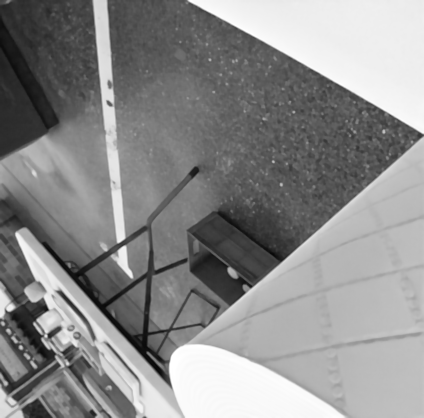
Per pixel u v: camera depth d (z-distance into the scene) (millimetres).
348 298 83
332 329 78
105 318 1531
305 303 87
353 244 98
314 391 69
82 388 4625
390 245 92
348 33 295
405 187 111
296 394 71
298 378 72
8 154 2900
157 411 1556
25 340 4369
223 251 1955
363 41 291
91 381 1927
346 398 67
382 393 66
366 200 118
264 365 76
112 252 1926
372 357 71
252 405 88
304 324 82
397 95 294
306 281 94
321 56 321
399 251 89
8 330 4520
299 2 310
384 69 291
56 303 1908
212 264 2259
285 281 99
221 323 99
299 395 71
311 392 69
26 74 2869
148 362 1510
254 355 80
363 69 302
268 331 84
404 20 263
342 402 66
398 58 279
